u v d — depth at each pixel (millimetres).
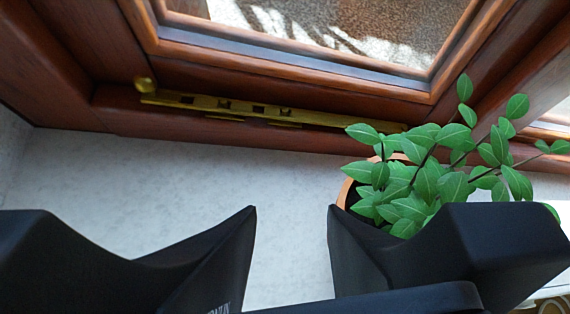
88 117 257
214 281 72
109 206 264
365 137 159
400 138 168
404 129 346
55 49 206
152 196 279
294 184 339
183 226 281
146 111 257
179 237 277
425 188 158
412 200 157
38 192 248
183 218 283
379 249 70
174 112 266
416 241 50
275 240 310
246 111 279
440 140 135
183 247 72
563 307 653
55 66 207
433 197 162
